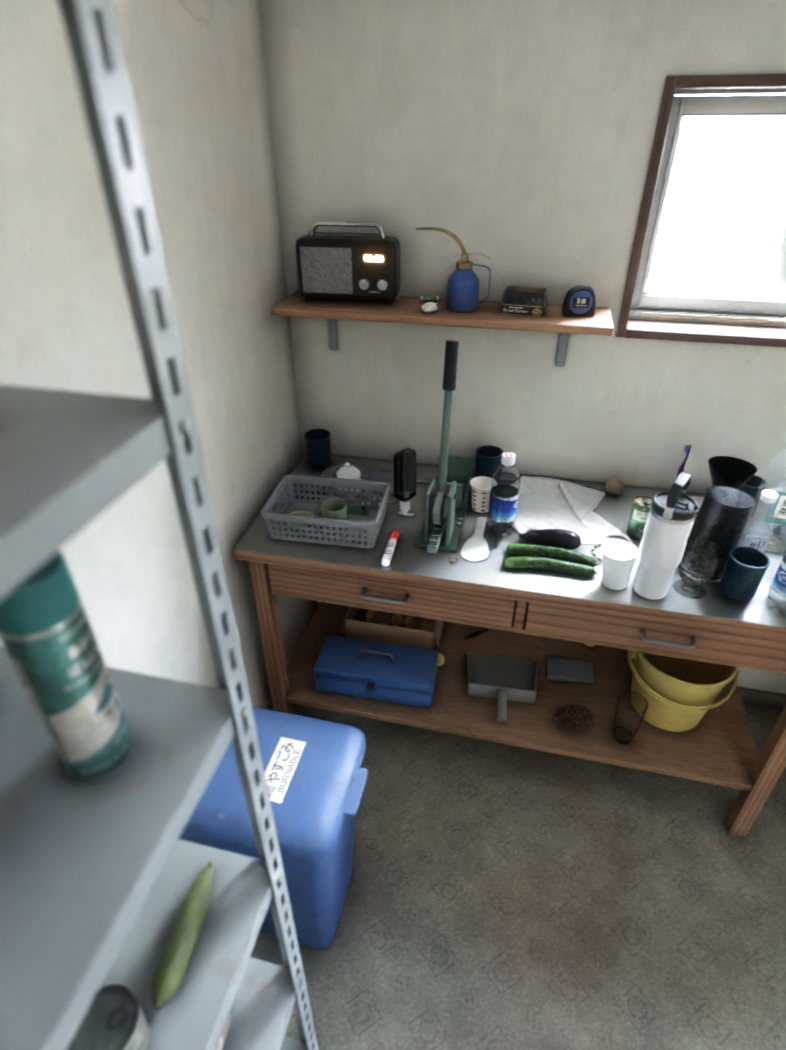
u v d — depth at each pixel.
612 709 1.844
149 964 0.775
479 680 1.938
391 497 1.755
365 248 1.502
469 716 1.825
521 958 1.496
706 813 1.803
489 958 1.496
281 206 1.611
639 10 1.245
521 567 1.468
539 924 1.559
